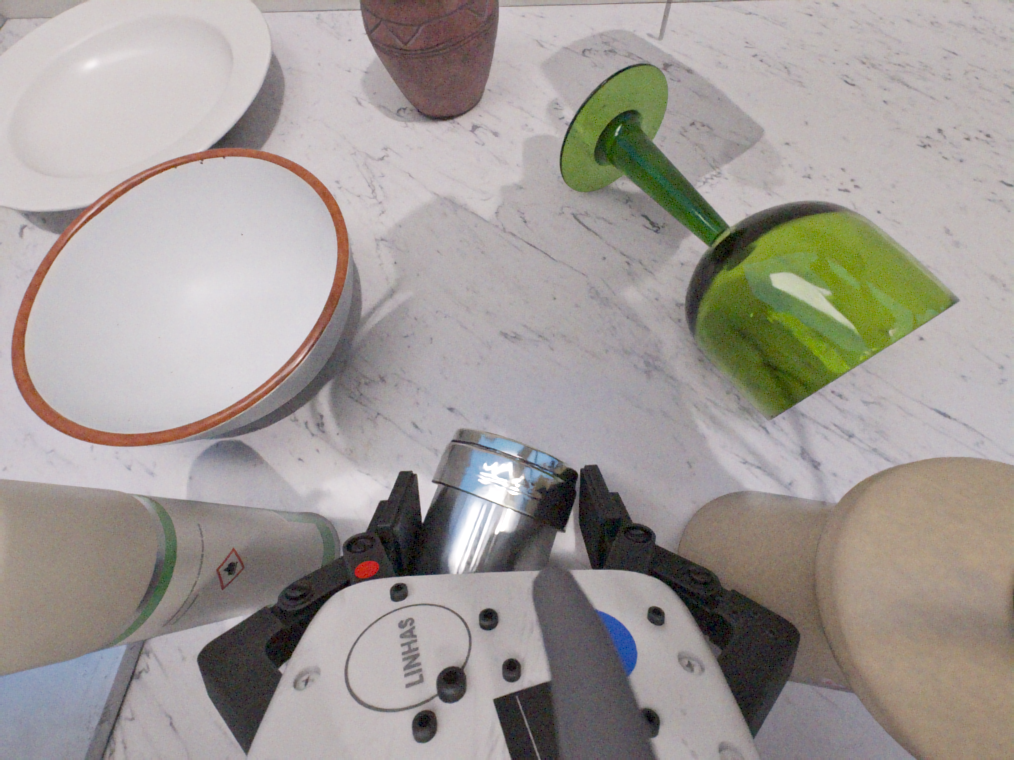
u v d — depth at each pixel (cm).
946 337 23.1
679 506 21.3
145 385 23.1
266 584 16.4
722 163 28.7
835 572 9.3
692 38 33.2
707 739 7.8
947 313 23.6
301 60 36.5
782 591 12.7
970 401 21.9
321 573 13.8
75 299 22.6
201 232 25.9
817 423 22.1
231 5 34.0
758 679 10.4
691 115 30.4
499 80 33.5
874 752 17.4
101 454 25.1
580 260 26.9
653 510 21.4
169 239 25.3
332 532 22.0
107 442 17.8
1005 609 7.5
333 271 24.4
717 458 22.0
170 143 33.1
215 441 24.8
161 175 23.5
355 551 14.1
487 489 16.3
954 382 22.3
